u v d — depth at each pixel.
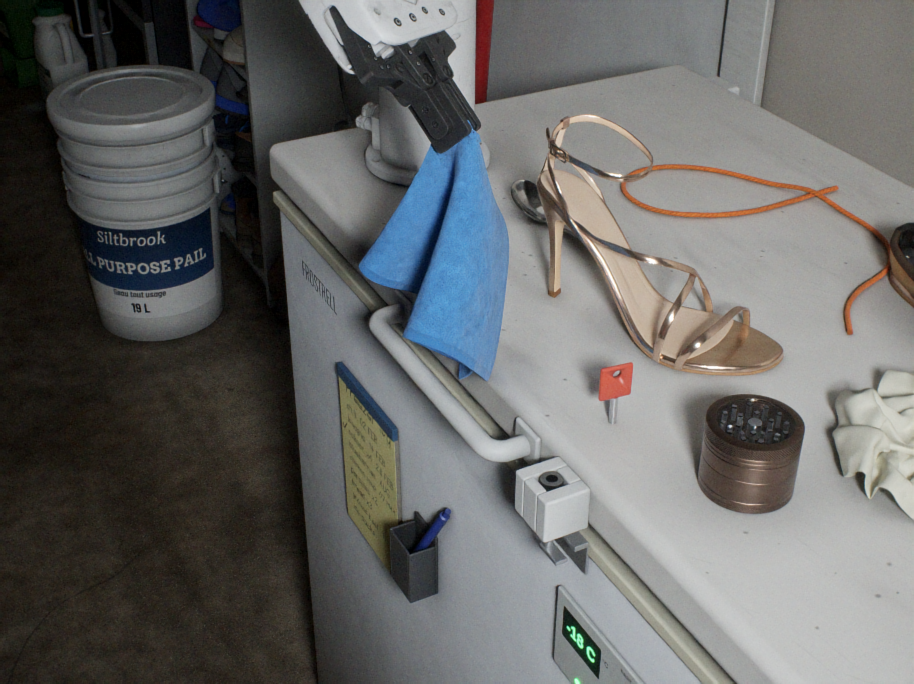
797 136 1.333
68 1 3.825
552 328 1.009
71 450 2.296
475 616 1.121
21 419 2.376
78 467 2.254
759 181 1.233
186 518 2.138
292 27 2.431
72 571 2.028
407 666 1.343
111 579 2.012
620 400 0.925
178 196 2.449
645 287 1.004
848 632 0.729
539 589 0.980
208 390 2.458
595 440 0.884
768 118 1.374
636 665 0.864
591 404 0.920
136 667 1.856
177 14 2.738
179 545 2.080
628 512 0.822
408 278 0.960
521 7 2.027
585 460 0.866
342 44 0.844
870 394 0.866
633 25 1.762
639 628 0.847
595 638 0.902
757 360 0.955
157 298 2.548
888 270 1.084
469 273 0.880
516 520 0.987
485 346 0.923
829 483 0.844
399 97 0.867
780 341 0.993
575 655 0.941
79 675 1.843
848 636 0.727
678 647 0.802
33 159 3.367
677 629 0.809
